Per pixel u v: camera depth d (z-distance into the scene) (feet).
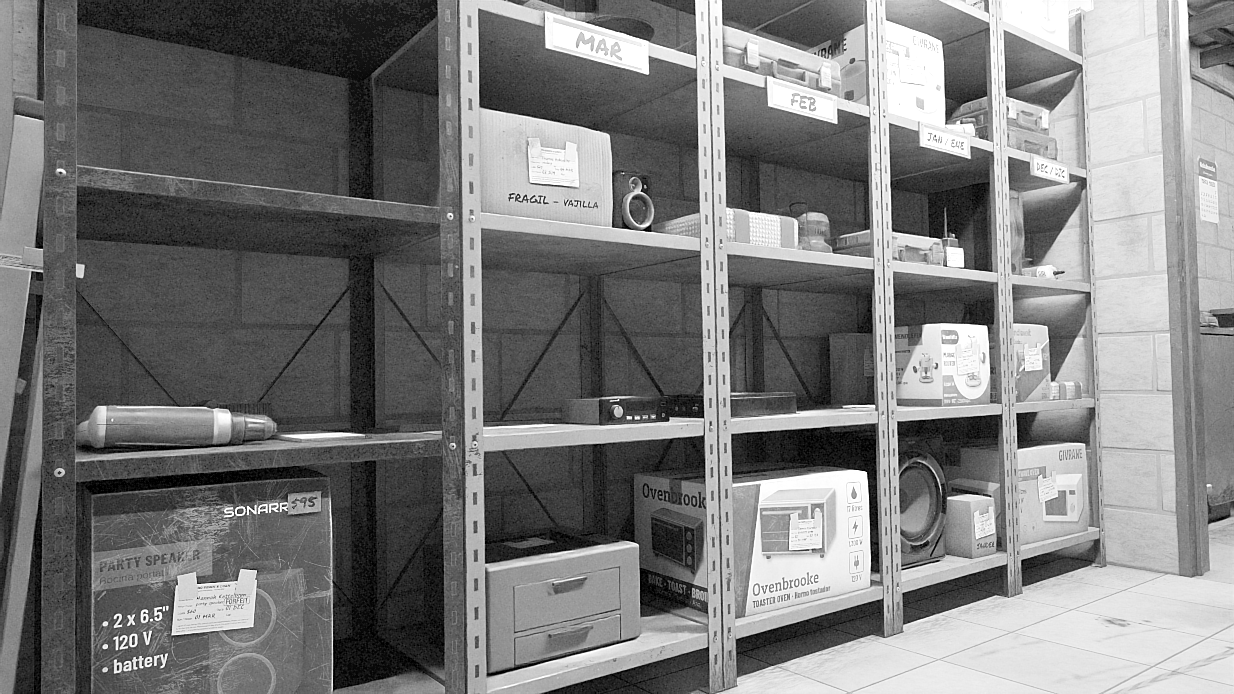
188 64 5.395
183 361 5.316
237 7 4.821
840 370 8.489
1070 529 9.036
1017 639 6.848
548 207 5.219
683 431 5.719
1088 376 9.518
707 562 5.794
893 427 7.116
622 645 5.549
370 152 6.003
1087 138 9.475
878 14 7.204
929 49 7.781
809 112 6.594
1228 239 16.414
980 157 8.464
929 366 7.848
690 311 7.901
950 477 8.959
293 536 4.236
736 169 8.338
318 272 5.840
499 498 6.619
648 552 6.872
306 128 5.831
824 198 9.131
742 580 6.145
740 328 8.289
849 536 6.807
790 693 5.767
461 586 4.683
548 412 6.929
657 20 7.794
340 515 5.873
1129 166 9.295
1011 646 6.675
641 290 7.563
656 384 7.576
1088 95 9.530
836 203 9.251
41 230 4.669
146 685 3.823
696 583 6.349
